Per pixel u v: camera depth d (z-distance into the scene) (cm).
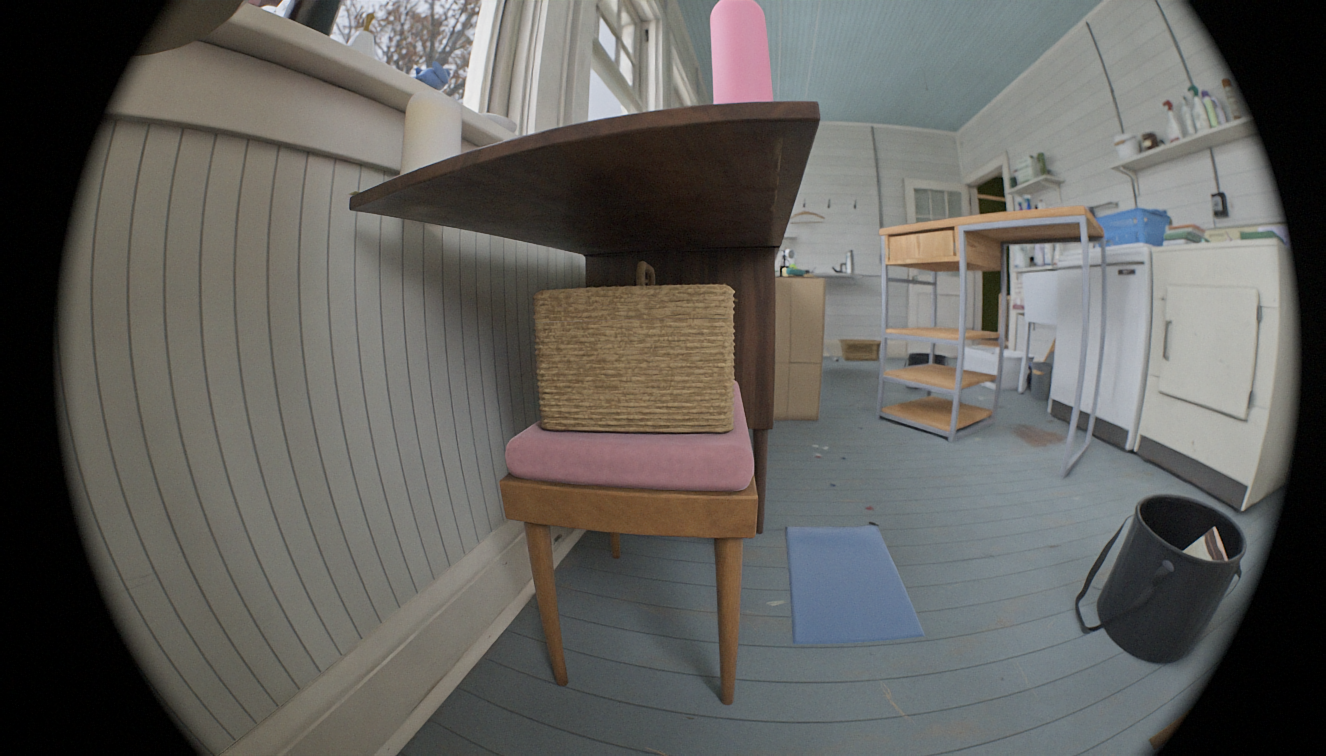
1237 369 36.9
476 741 34.4
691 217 54.8
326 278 34.3
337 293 36.1
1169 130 69.7
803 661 53.0
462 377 60.3
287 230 28.0
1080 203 175.9
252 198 22.8
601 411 44.6
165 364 14.9
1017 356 218.2
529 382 80.9
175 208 14.0
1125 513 63.4
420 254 49.6
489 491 66.1
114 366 9.1
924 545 81.0
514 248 73.7
